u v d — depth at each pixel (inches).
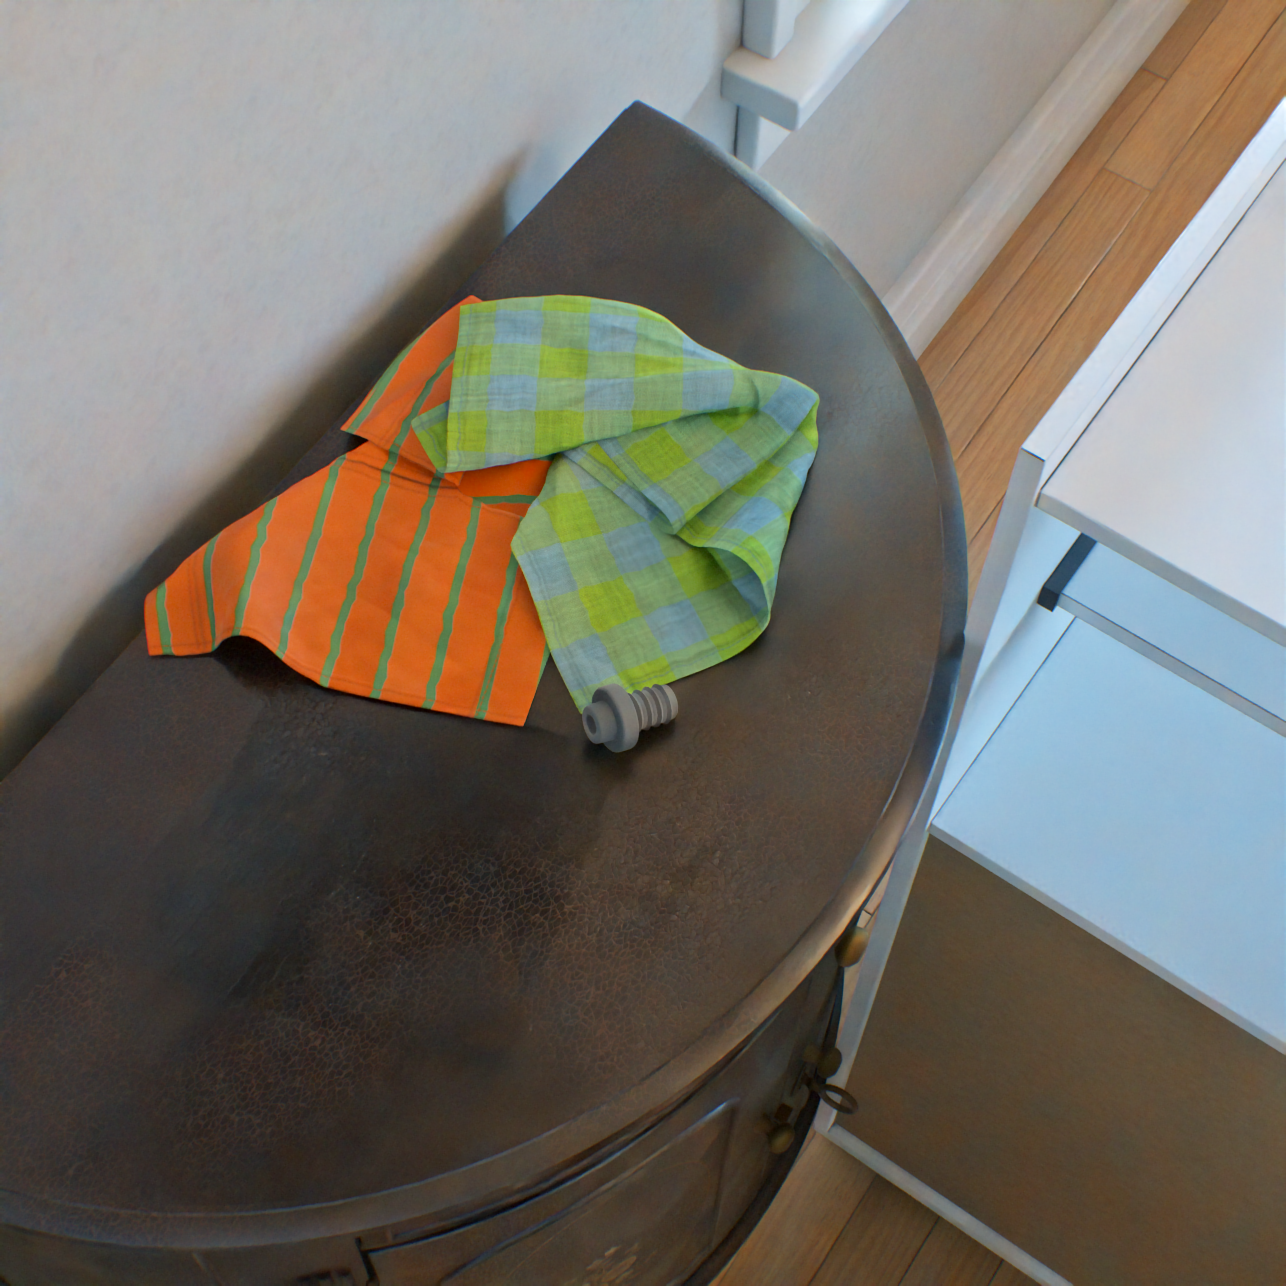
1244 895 43.49
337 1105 33.04
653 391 38.56
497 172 43.53
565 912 34.76
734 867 35.23
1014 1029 49.73
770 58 51.10
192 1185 32.36
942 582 38.14
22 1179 32.36
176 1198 32.26
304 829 35.43
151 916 34.58
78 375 34.15
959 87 69.95
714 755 36.28
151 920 34.55
